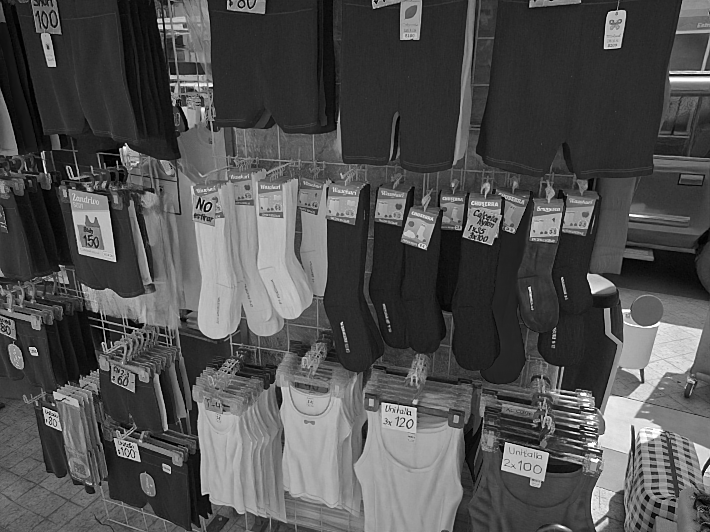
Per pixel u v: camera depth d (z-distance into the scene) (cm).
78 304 180.3
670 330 381.5
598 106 103.7
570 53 102.3
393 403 134.4
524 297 121.7
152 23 133.1
